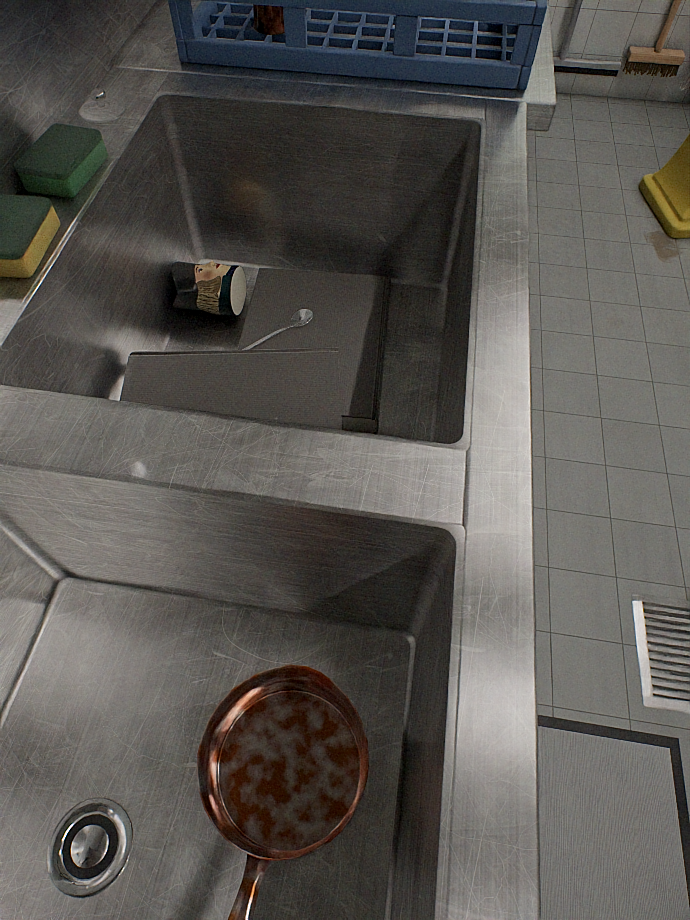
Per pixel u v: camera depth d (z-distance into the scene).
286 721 0.642
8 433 0.509
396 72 0.826
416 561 0.524
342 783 0.610
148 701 0.655
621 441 1.532
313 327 0.899
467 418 0.519
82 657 0.681
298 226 0.962
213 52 0.843
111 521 0.559
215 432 0.509
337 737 0.634
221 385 0.779
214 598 0.710
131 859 0.578
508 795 0.364
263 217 0.958
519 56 0.788
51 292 0.633
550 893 1.019
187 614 0.708
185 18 0.814
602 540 1.382
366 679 0.668
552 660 1.235
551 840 1.061
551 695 1.198
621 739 1.150
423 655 0.589
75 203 0.682
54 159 0.673
